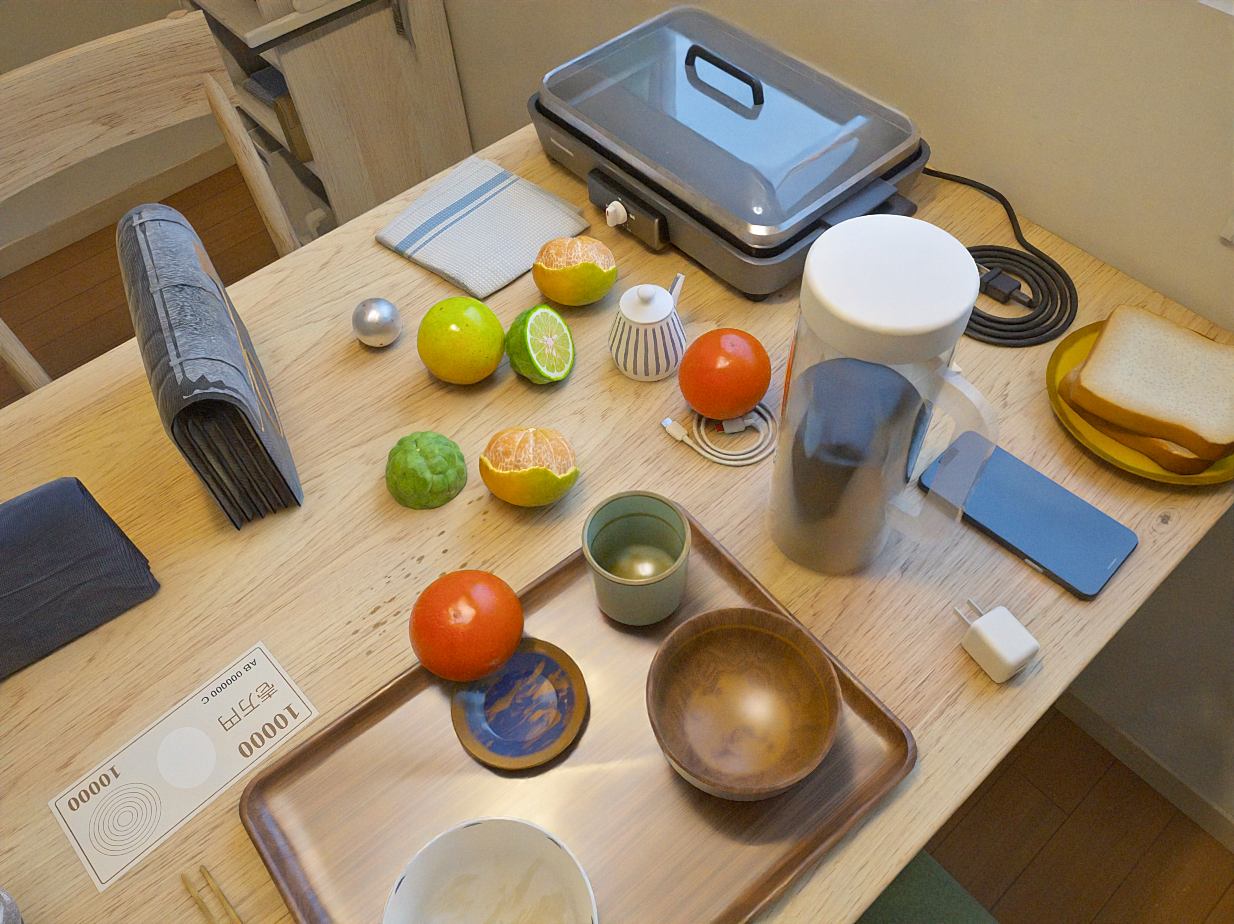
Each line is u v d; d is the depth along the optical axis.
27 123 1.015
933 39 0.871
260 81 1.751
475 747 0.595
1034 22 0.787
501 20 1.431
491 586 0.591
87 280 1.924
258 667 0.652
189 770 0.611
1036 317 0.810
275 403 0.793
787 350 0.804
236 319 0.765
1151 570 0.668
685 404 0.774
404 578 0.689
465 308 0.749
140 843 0.586
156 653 0.662
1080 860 1.204
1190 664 1.077
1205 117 0.725
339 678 0.645
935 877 0.795
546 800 0.586
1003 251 0.859
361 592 0.683
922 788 0.586
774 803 0.580
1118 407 0.697
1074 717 1.299
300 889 0.558
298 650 0.659
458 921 0.533
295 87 1.430
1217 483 0.708
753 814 0.576
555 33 1.339
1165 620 1.068
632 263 0.875
